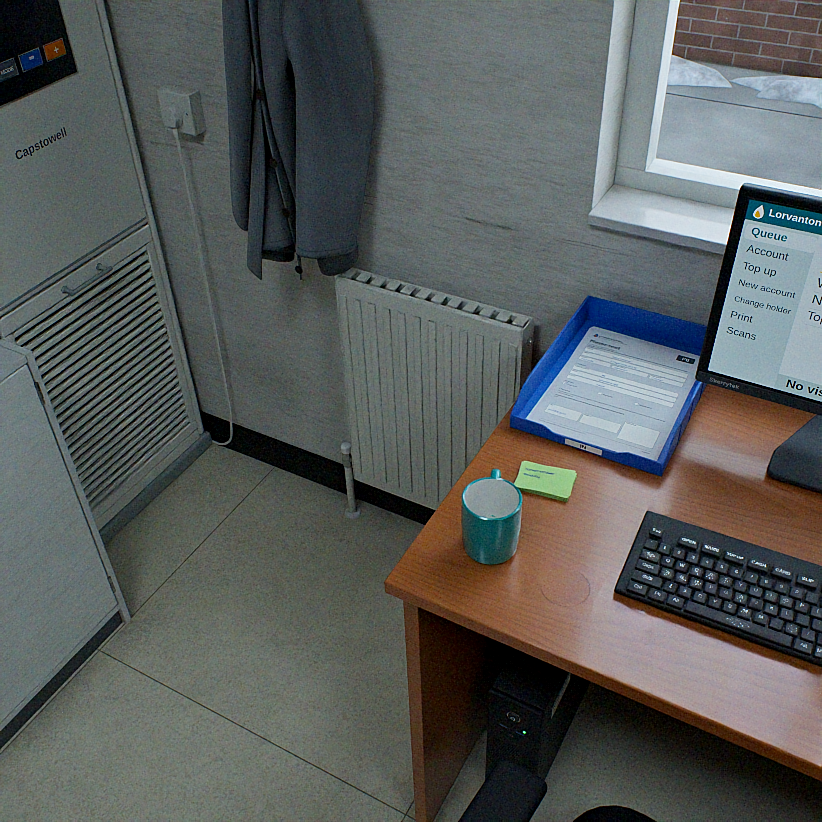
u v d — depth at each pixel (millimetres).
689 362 1564
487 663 1740
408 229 1806
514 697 1566
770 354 1319
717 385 1384
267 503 2403
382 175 1760
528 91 1510
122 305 2112
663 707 1084
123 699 1961
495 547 1213
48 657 1907
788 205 1204
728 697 1078
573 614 1176
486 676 1764
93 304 2030
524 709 1549
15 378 1609
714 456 1396
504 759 1139
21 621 1804
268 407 2384
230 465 2519
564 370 1557
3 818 1766
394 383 1957
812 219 1198
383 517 2353
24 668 1852
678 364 1561
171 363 2347
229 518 2364
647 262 1586
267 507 2391
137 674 2009
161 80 1900
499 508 1271
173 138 1982
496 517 1283
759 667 1108
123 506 2331
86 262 1981
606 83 1443
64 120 1808
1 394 1593
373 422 2068
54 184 1833
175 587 2194
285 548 2280
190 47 1811
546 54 1458
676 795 1766
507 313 1742
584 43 1418
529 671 1602
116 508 2308
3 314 1821
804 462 1361
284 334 2181
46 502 1768
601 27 1391
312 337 2137
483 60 1518
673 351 1590
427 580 1225
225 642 2068
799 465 1356
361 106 1622
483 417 1883
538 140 1553
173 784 1810
